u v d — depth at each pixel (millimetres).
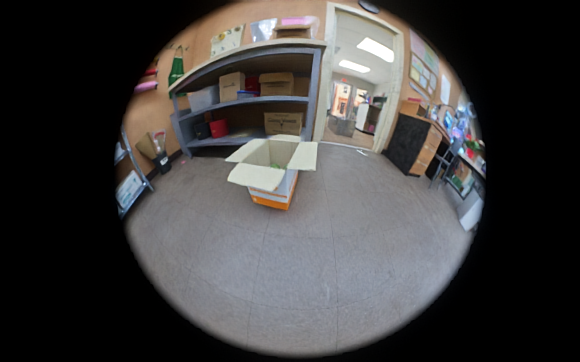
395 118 964
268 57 424
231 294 150
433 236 255
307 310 147
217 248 281
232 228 375
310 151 436
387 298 117
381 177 805
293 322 104
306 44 280
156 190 360
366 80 3391
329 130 2099
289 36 275
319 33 446
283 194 420
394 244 320
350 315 107
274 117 733
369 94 3971
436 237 236
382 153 1329
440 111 549
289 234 398
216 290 139
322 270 277
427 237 273
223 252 277
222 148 1050
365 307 119
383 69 1740
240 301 139
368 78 3057
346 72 3234
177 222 285
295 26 207
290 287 220
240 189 576
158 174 510
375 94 3697
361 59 1737
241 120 1158
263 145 531
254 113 1109
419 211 459
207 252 249
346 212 505
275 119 743
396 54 382
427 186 740
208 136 830
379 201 568
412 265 190
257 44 258
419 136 639
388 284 169
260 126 1136
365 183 717
